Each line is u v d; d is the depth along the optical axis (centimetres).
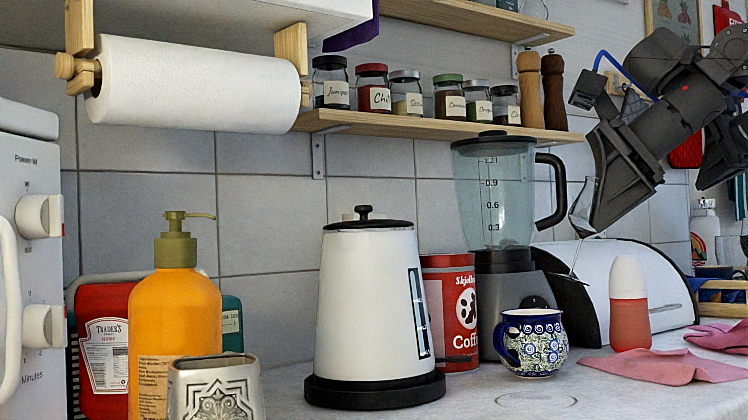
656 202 188.1
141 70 72.0
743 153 111.7
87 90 76.0
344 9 84.3
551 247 130.8
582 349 116.8
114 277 81.7
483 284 110.7
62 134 94.9
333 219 122.0
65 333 61.6
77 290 71.3
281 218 115.6
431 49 140.2
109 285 70.7
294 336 115.8
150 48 73.8
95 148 97.5
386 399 81.8
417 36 138.0
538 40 154.1
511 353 94.9
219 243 108.5
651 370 92.0
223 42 94.9
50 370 64.7
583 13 173.5
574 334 120.0
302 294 117.2
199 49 78.3
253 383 53.2
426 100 137.4
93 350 70.6
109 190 98.4
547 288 113.2
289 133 117.5
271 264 113.9
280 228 115.3
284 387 97.1
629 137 80.9
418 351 85.5
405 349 84.5
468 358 91.0
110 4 77.8
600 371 98.4
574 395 85.1
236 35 91.9
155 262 61.1
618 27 183.0
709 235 184.5
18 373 53.1
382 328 83.9
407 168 133.3
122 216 99.3
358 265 84.9
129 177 100.3
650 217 185.8
